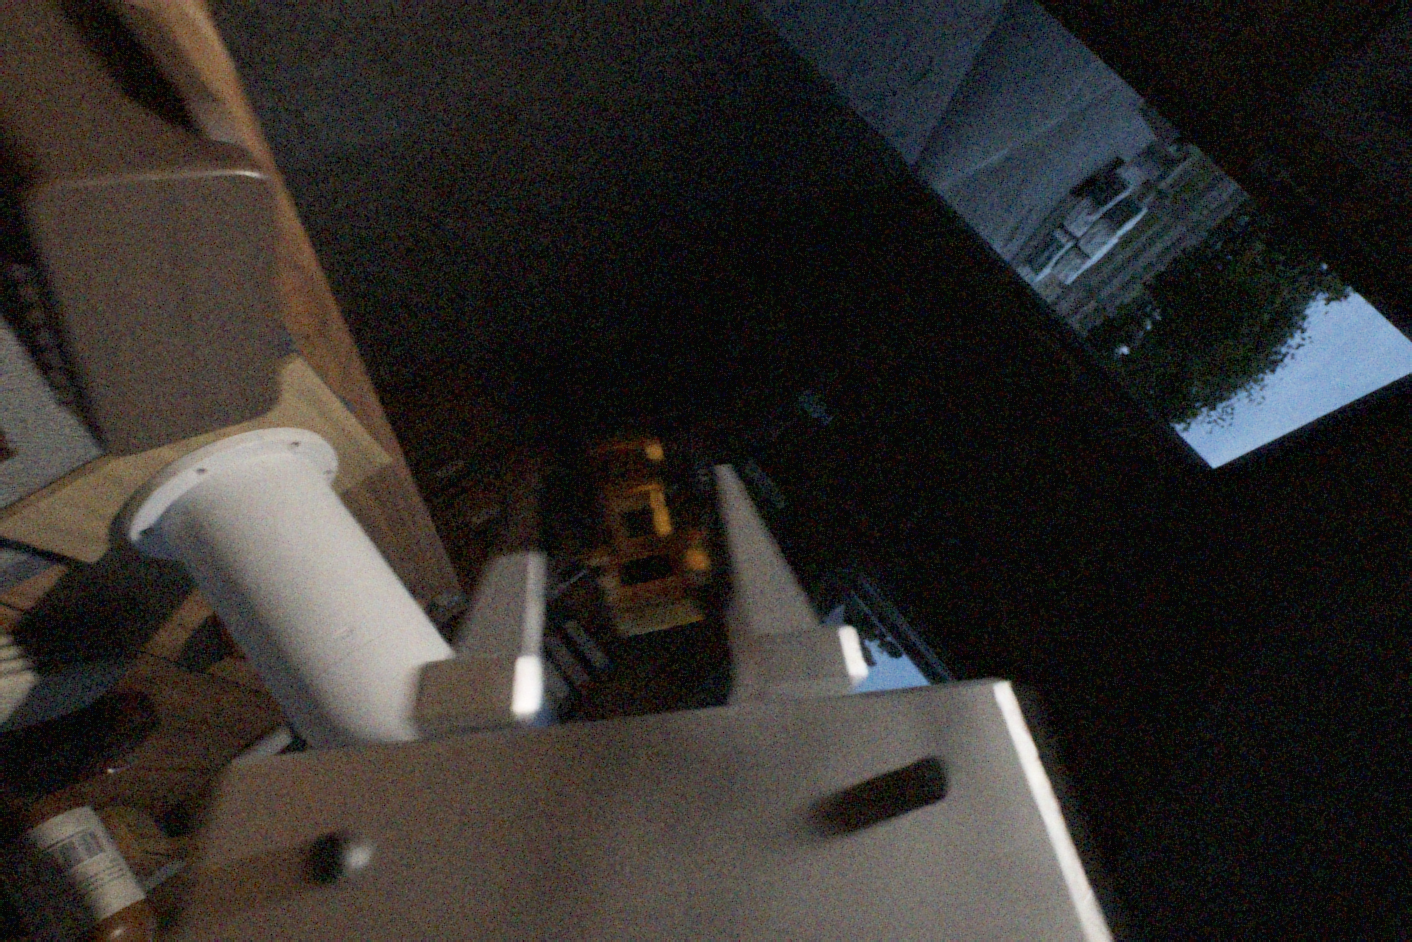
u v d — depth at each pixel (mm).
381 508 657
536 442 2729
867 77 2548
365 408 520
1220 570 3330
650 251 2471
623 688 2449
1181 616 3148
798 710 108
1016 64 3458
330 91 1259
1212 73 2416
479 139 1571
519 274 2061
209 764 876
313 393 451
